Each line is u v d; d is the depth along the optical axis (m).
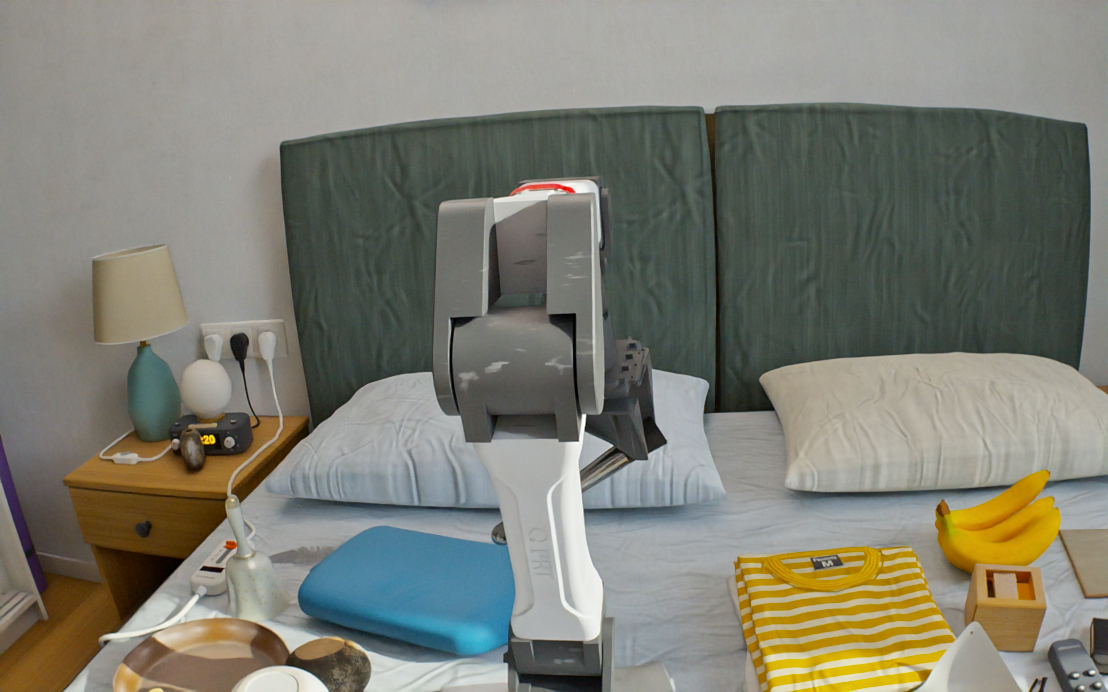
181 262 1.582
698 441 1.061
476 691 0.684
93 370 1.688
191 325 1.620
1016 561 0.721
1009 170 1.259
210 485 1.277
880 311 1.363
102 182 1.554
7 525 1.572
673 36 1.352
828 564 0.789
